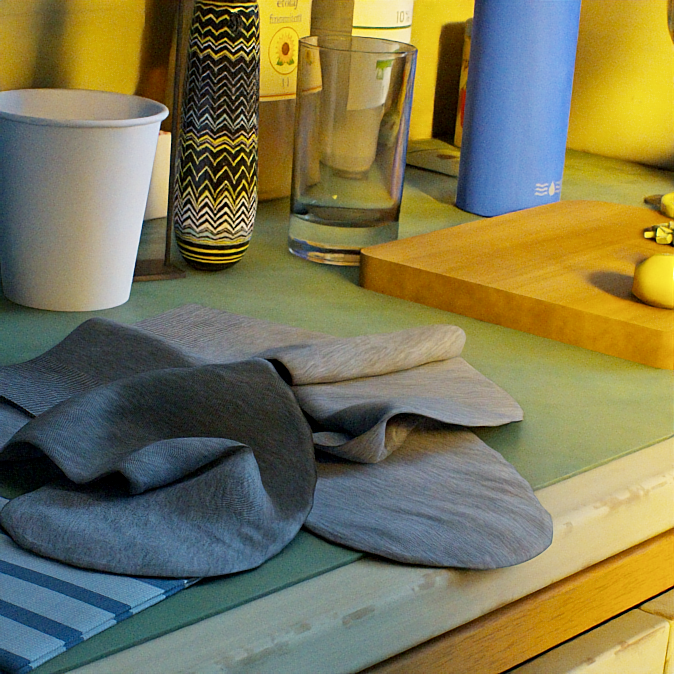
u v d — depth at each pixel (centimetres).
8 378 75.4
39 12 108.1
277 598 58.2
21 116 82.9
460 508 65.5
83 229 85.1
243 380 67.6
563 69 111.1
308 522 63.4
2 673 51.2
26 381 75.0
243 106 92.4
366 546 61.8
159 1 115.1
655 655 77.5
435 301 92.0
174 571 57.9
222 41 91.2
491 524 64.5
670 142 132.5
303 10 110.4
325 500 65.4
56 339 82.2
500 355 85.0
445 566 61.7
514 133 111.2
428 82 137.6
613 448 73.7
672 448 74.9
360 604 58.3
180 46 91.7
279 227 106.4
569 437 74.6
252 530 62.2
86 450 65.5
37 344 81.3
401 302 92.6
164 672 52.7
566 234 102.2
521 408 77.8
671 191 125.7
